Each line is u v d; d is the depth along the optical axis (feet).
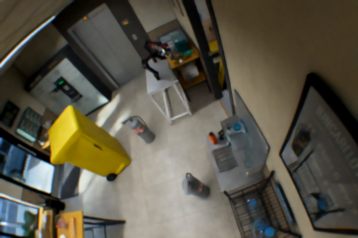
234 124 3.971
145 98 12.366
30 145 9.323
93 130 8.112
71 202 9.546
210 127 9.048
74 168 11.222
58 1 3.849
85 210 8.819
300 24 0.960
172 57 8.393
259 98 2.709
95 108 13.808
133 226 7.382
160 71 8.508
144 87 13.190
